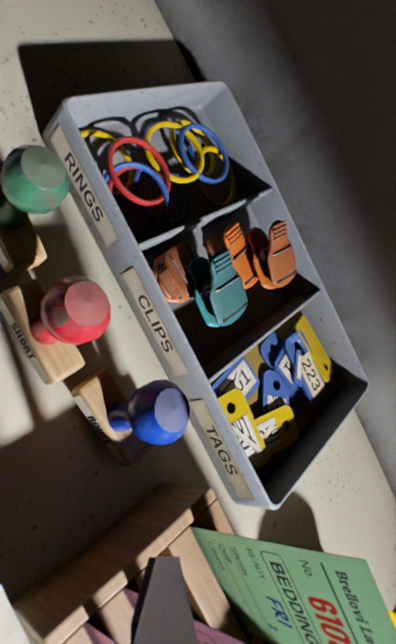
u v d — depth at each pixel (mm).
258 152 377
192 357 282
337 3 306
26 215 242
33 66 302
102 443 273
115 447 259
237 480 306
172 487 275
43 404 256
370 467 442
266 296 395
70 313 197
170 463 300
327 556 173
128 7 376
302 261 393
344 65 322
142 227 326
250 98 385
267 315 390
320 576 181
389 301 378
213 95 381
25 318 240
